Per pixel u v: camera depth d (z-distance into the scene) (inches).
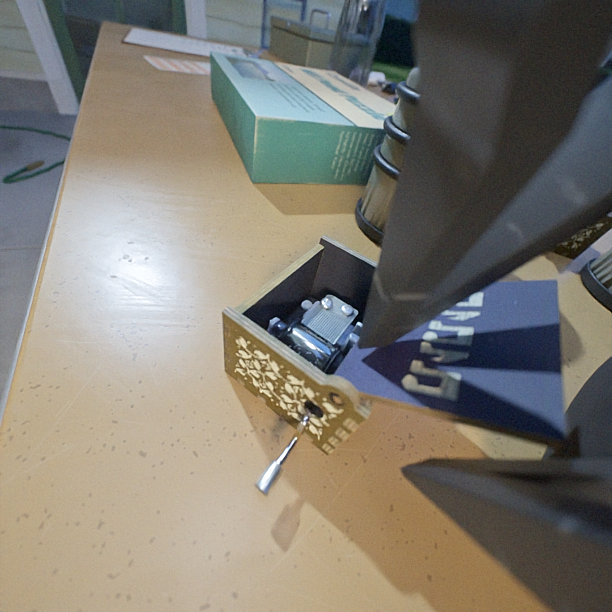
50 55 73.79
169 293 5.35
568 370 5.74
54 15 69.80
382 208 7.29
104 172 8.00
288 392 3.45
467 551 3.38
